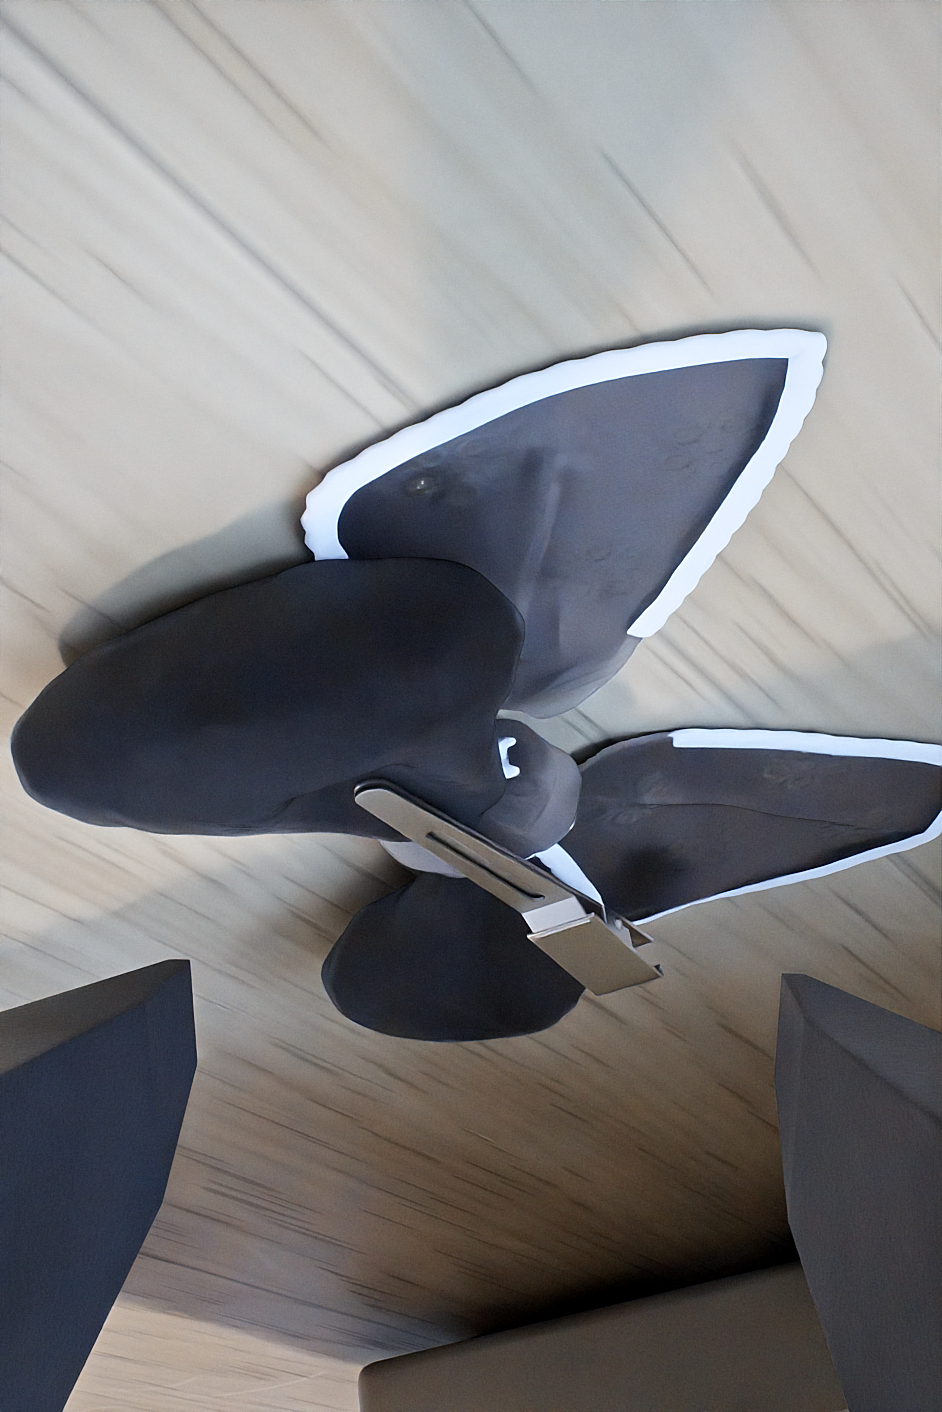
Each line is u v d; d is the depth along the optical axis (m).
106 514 0.162
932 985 0.265
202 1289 0.346
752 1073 0.286
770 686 0.196
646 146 0.135
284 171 0.134
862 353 0.156
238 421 0.154
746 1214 0.343
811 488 0.170
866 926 0.247
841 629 0.189
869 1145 0.124
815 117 0.135
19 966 0.231
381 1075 0.272
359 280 0.143
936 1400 0.113
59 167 0.131
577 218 0.140
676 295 0.148
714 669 0.193
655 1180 0.322
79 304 0.142
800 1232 0.142
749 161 0.137
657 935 0.243
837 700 0.200
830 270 0.147
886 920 0.246
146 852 0.211
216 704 0.163
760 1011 0.267
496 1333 0.371
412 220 0.139
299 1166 0.299
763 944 0.248
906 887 0.239
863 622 0.188
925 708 0.203
